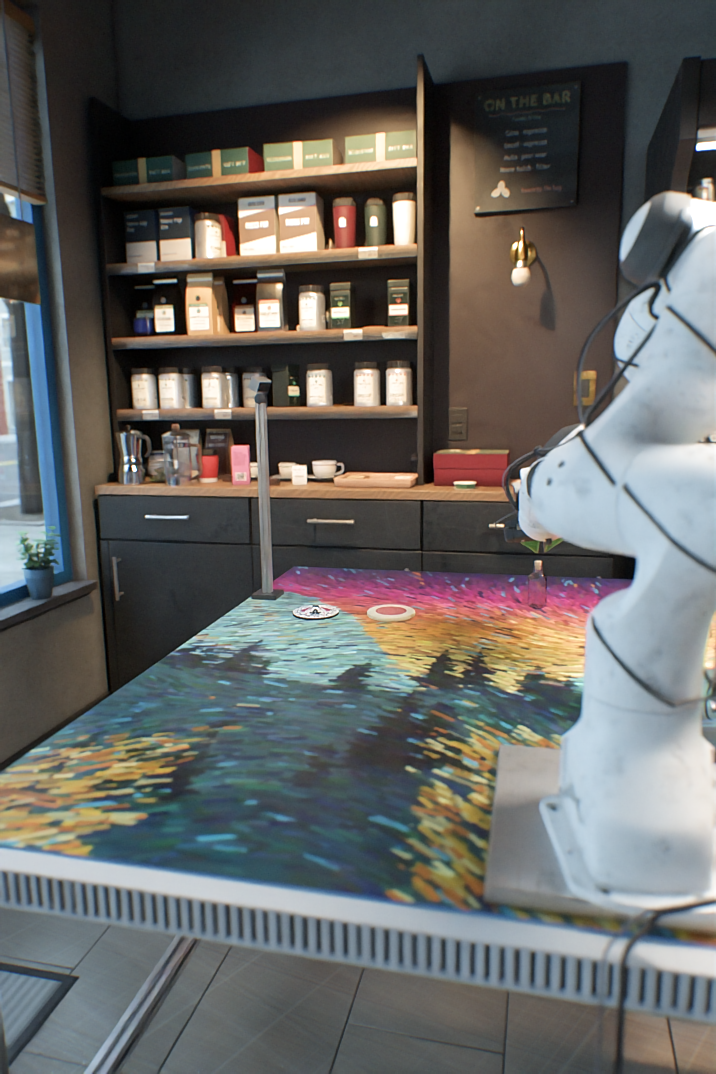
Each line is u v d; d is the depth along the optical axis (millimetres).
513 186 2506
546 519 760
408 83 2558
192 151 2771
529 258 2538
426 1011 1466
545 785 837
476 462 2472
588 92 2417
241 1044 1397
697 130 1821
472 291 2615
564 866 683
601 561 2299
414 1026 1432
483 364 2650
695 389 684
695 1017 596
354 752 959
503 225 2552
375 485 2500
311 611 1563
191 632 2700
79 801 851
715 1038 1394
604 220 2472
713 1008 592
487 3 2455
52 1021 1456
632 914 638
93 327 2703
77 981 1555
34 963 1607
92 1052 1385
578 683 1177
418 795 852
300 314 2568
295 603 1667
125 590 2737
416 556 2442
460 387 2684
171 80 2757
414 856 739
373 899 680
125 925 712
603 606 721
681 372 683
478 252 2587
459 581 1844
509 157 2493
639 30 2363
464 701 1114
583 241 2499
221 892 694
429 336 2582
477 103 2487
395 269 2667
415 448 2764
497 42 2468
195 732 1024
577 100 2413
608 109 2411
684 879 635
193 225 2706
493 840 735
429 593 1735
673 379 688
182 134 2769
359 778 893
